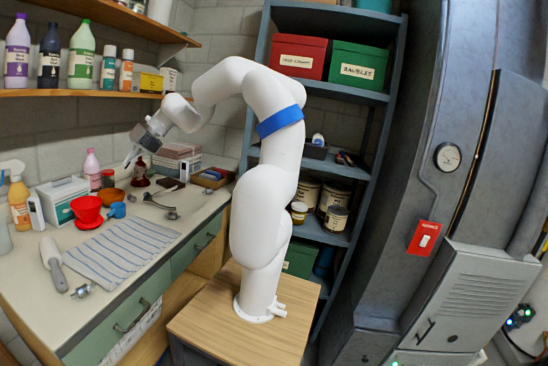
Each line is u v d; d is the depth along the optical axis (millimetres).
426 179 619
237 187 383
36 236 512
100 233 616
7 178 505
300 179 1217
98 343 378
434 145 613
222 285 638
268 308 530
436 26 532
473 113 552
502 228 583
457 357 669
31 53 488
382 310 803
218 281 651
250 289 508
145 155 1252
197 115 672
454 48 519
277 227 378
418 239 651
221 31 1274
